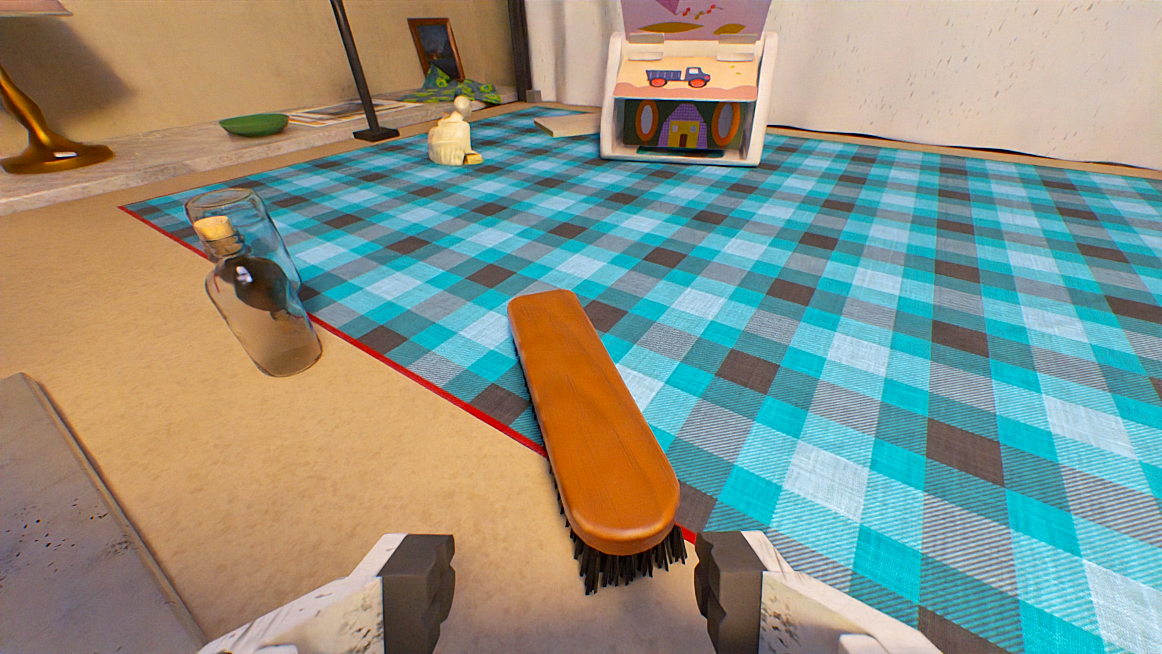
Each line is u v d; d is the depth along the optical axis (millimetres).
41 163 637
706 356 290
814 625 72
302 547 190
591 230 457
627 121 685
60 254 424
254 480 217
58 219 497
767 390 263
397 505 205
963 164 638
